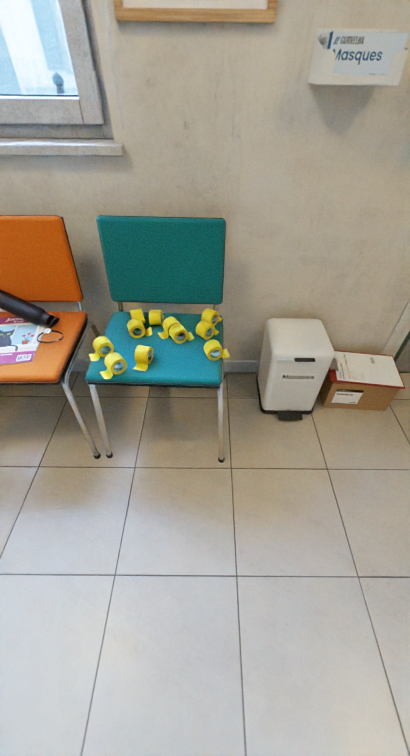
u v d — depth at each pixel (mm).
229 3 776
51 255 1111
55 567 1039
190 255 1104
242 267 1278
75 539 1100
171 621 941
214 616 951
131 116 938
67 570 1033
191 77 877
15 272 1147
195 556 1065
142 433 1415
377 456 1341
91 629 927
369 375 1423
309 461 1322
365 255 1240
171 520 1148
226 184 1065
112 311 1434
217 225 1040
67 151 977
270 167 1030
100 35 821
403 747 771
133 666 871
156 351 1084
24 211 1130
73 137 1033
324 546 1090
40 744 770
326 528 1132
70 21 837
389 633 925
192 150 998
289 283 1329
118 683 847
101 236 1076
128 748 767
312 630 929
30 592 990
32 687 840
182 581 1014
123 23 806
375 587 1006
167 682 849
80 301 1234
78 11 825
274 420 1472
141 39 826
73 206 1117
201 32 816
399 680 855
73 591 993
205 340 1129
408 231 1173
